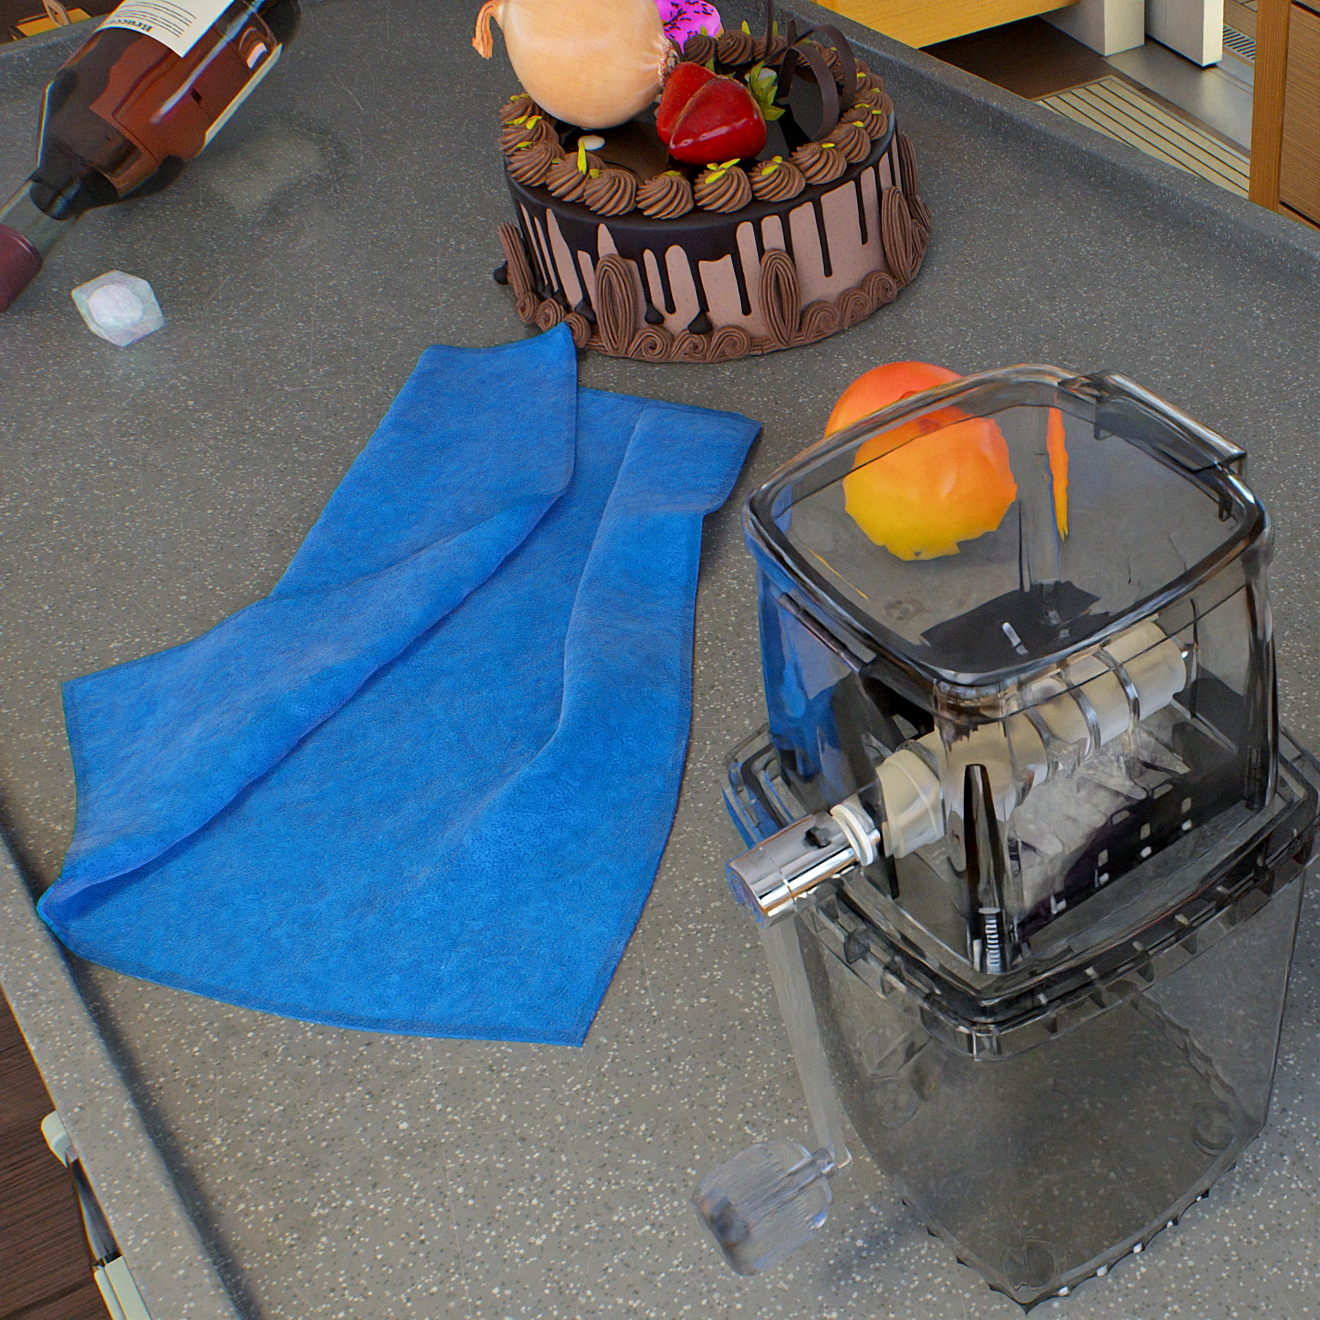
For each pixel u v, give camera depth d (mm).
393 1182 501
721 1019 539
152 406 802
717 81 776
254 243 912
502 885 577
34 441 784
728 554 708
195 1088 527
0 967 544
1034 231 893
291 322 852
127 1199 483
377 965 556
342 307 861
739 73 876
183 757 612
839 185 792
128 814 595
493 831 583
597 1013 542
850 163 800
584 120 809
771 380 800
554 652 664
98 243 917
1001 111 967
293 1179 503
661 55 805
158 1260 469
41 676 667
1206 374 792
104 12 3587
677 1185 497
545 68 783
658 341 803
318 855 592
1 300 852
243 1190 501
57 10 2984
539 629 674
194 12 947
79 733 639
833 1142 424
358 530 714
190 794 598
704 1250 482
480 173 962
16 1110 1634
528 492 736
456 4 1139
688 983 550
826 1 2978
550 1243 485
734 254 783
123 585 706
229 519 736
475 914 570
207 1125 517
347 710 644
